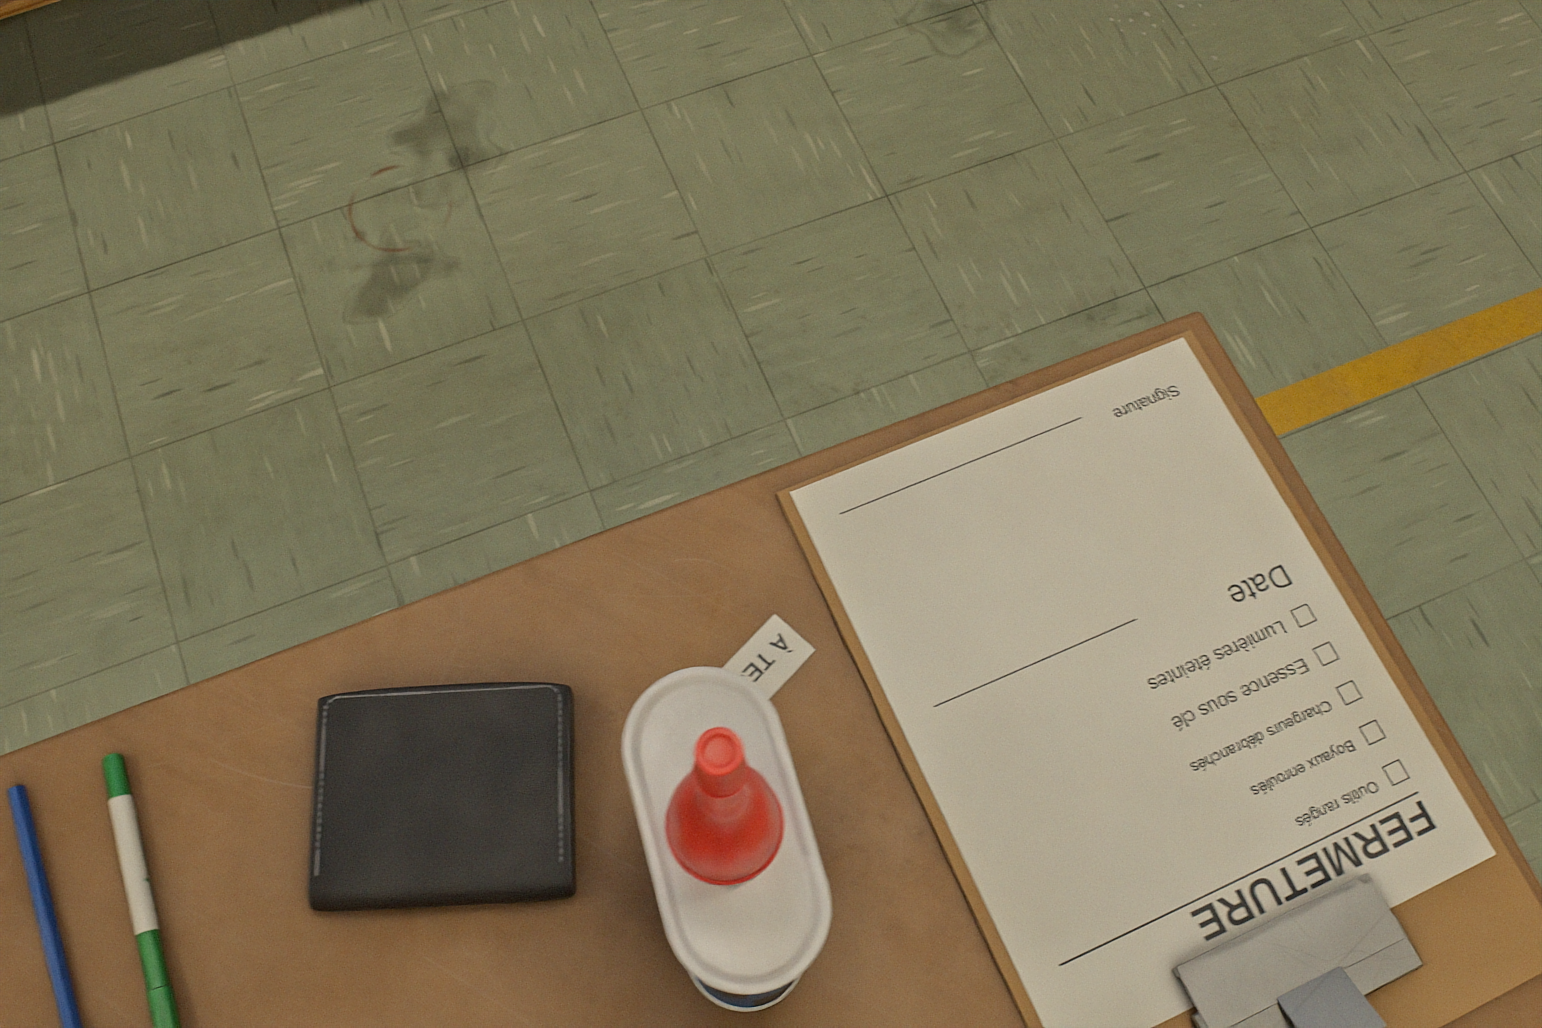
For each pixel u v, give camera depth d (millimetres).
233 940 566
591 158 1632
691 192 1616
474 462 1480
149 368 1518
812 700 609
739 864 401
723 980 407
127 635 1401
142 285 1559
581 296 1560
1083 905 573
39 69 1675
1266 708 606
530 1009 558
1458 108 1682
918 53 1699
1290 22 1729
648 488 1471
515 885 560
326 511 1456
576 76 1678
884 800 592
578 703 607
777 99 1669
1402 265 1592
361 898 558
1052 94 1678
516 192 1612
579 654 615
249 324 1541
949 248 1591
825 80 1681
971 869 578
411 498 1463
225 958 563
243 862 578
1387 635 623
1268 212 1617
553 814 571
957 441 654
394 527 1450
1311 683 611
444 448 1486
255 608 1414
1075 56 1701
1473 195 1632
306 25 1704
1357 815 589
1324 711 606
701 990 559
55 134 1638
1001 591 625
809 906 417
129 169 1619
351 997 558
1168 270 1584
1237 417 661
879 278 1574
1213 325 1557
